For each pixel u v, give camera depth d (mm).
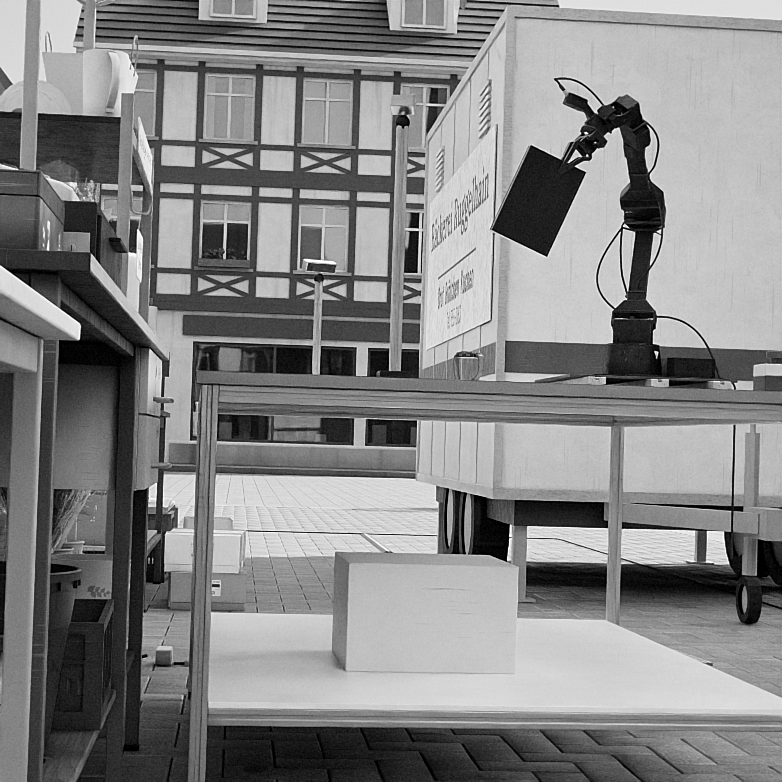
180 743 3759
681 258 7436
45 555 1752
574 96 3708
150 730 3908
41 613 1750
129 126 4036
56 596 2409
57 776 2290
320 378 2957
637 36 7446
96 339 2975
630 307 3875
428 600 3388
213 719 2930
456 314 8808
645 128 3762
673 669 3559
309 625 4187
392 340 3005
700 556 10403
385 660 3375
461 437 8528
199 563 2933
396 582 3382
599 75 7425
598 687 3254
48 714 2440
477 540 8257
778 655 5763
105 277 1928
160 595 7232
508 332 7356
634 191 3911
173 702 4336
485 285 7791
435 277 9828
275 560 9558
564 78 3742
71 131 4162
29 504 1597
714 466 7424
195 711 2925
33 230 1781
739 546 9418
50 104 4450
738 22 7478
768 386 3133
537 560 10272
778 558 8737
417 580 3387
